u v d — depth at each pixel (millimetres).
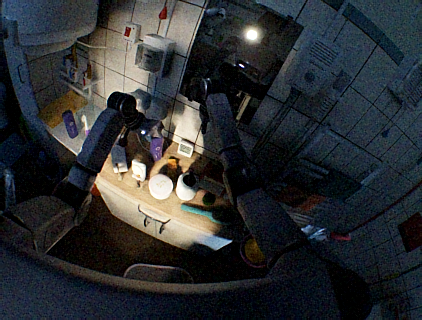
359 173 820
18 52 314
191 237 771
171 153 783
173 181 674
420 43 396
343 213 1078
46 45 278
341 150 745
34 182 649
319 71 483
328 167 819
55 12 227
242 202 335
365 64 509
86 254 647
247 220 314
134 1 467
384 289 637
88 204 287
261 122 719
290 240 224
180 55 594
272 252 214
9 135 656
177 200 620
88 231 772
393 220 943
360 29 445
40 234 100
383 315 371
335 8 425
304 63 477
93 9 372
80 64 645
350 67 529
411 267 569
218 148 450
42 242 102
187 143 779
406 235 736
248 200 334
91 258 650
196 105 712
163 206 572
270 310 67
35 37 213
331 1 414
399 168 764
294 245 214
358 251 1089
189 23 519
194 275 937
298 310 70
